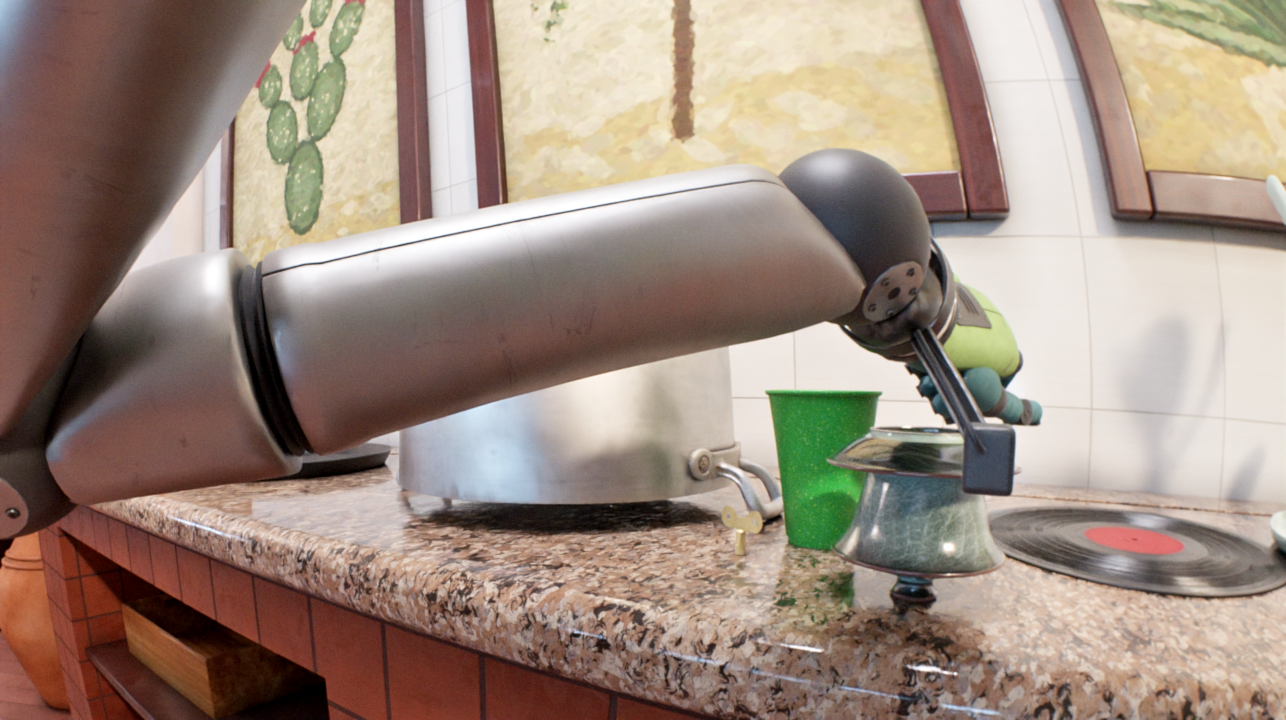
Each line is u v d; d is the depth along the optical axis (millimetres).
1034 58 450
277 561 531
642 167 863
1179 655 144
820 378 749
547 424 477
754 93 721
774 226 190
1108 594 225
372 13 1219
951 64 511
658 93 821
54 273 132
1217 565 207
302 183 1448
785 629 266
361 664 551
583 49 892
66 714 1949
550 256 190
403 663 510
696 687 281
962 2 495
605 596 336
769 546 411
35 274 130
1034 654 190
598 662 319
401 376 195
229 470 202
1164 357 410
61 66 95
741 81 730
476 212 204
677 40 780
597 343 201
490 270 190
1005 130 509
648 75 826
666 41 793
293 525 560
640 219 192
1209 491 373
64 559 1392
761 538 434
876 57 590
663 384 476
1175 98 307
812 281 196
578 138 929
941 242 605
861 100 621
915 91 567
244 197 1645
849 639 244
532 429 481
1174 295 386
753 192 193
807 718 242
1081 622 204
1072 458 517
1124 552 276
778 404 397
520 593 363
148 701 1163
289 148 1476
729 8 713
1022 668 184
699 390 492
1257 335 298
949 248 599
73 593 1408
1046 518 393
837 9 606
